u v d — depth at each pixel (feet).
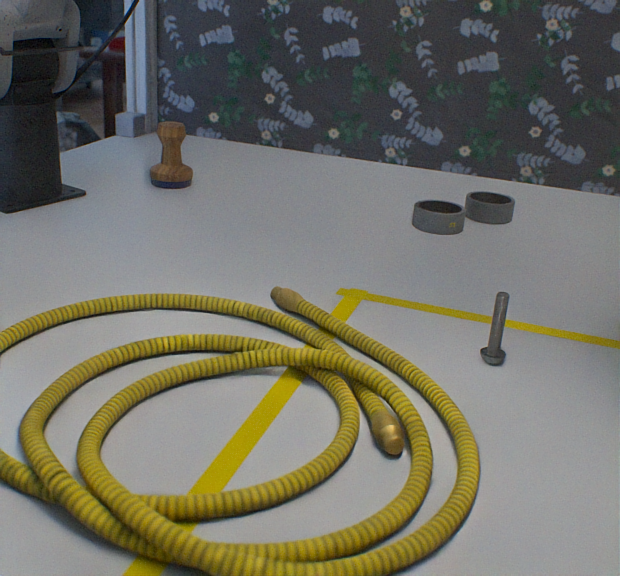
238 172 2.890
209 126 3.379
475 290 1.972
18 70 2.188
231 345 1.554
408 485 1.154
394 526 1.084
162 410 1.356
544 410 1.446
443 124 3.063
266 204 2.538
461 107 3.019
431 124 3.078
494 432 1.365
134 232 2.199
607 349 1.707
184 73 3.331
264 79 3.229
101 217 2.300
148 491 1.151
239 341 1.554
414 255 2.183
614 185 2.942
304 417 1.367
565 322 1.826
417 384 1.461
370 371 1.396
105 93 9.856
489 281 2.037
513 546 1.095
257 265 2.028
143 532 0.988
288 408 1.391
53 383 1.350
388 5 2.974
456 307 1.864
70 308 1.637
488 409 1.436
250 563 0.964
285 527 1.098
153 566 1.010
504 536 1.113
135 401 1.349
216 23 3.210
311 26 3.093
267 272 1.988
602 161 2.926
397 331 1.718
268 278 1.951
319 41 3.103
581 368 1.614
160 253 2.060
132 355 1.492
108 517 1.029
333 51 3.100
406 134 3.123
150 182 2.684
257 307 1.701
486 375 1.557
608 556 1.089
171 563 1.018
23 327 1.547
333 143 3.231
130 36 3.245
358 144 3.199
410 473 1.192
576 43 2.816
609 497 1.215
